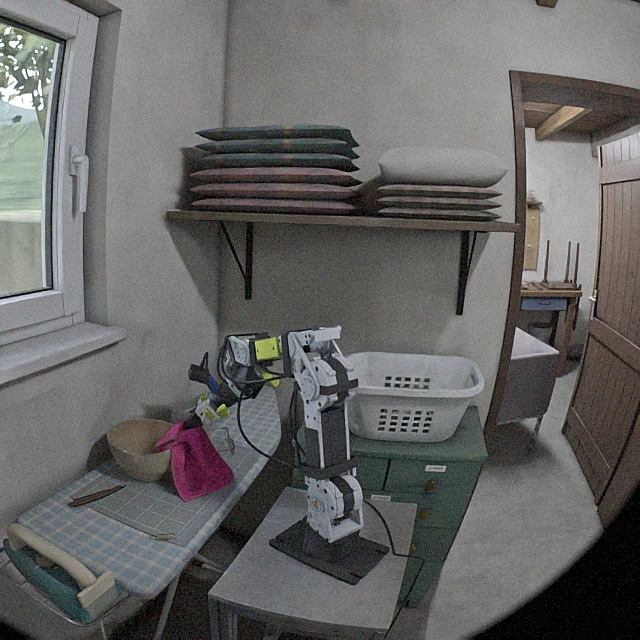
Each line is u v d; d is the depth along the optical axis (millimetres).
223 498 842
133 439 982
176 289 1358
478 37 1259
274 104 1546
